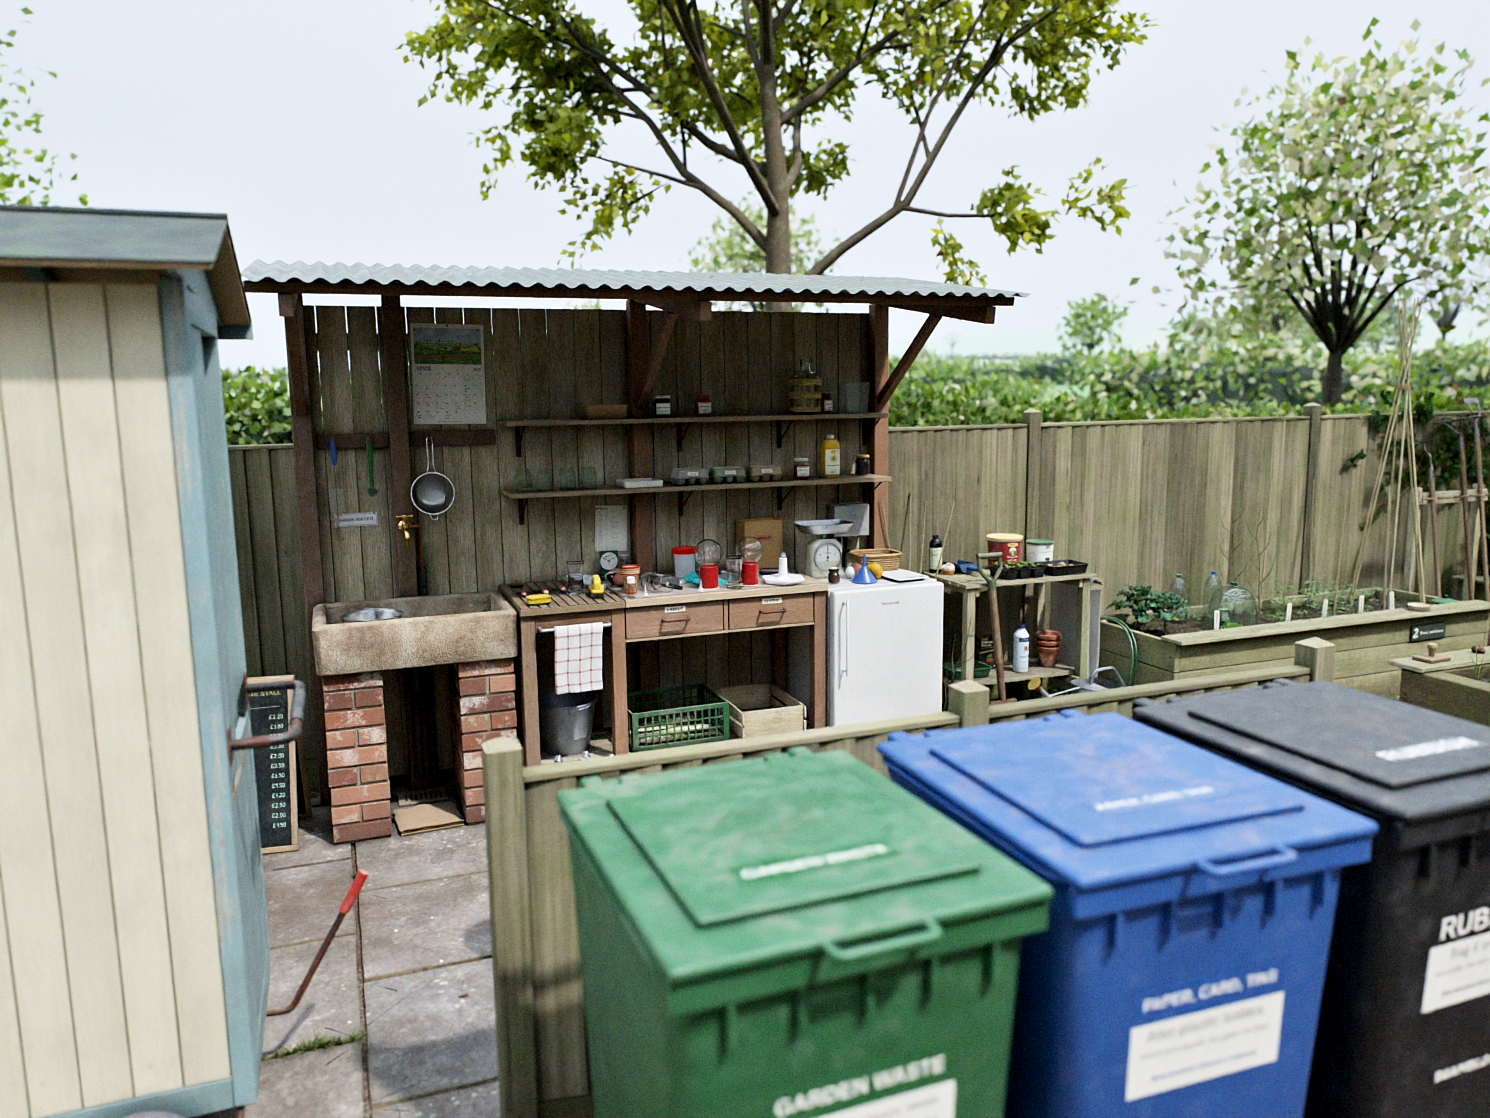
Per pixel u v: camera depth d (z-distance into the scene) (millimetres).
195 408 2120
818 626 4699
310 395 4387
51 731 2109
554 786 2298
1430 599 6385
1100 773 1918
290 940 3420
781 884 1504
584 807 1829
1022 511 5815
